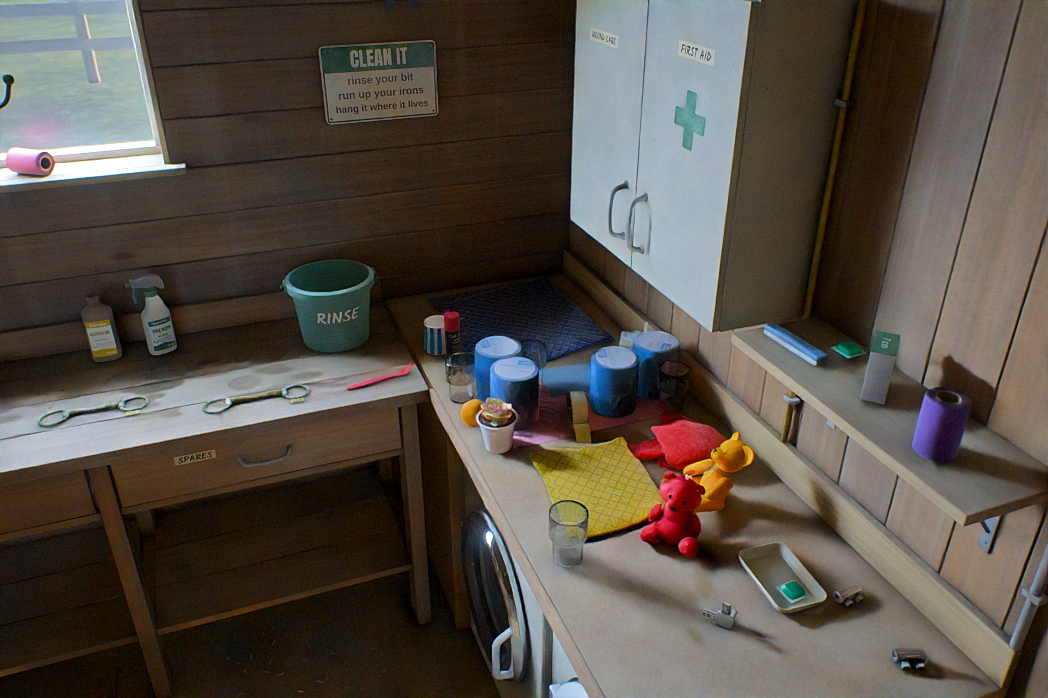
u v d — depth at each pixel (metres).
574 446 2.071
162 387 2.308
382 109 2.515
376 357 2.458
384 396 2.271
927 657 1.508
